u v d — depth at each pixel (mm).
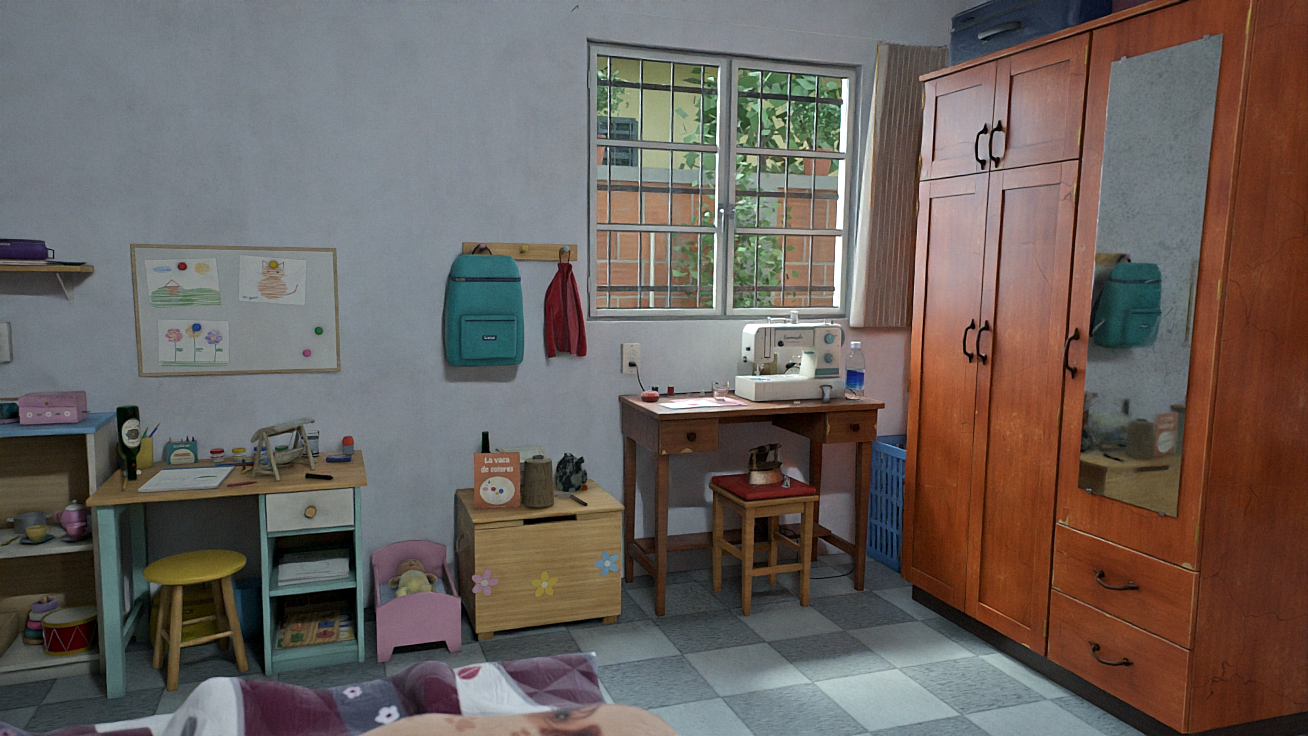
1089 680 2555
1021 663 2853
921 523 3255
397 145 3083
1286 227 2190
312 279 3031
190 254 2901
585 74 3271
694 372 3565
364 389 3145
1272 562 2320
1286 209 2182
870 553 3845
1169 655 2311
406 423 3208
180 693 2606
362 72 3018
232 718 1383
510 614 2976
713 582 3424
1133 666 2414
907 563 3331
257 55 2908
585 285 3369
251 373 3006
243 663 2737
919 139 3679
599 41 3314
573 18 3232
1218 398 2187
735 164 3543
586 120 3293
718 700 2577
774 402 3298
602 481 3489
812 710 2528
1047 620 2699
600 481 3486
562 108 3258
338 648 2775
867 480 3400
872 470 3780
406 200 3114
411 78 3072
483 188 3198
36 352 2807
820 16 3559
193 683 2667
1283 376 2250
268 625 2693
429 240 3157
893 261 3740
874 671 2776
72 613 2775
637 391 3492
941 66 3652
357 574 2762
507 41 3164
